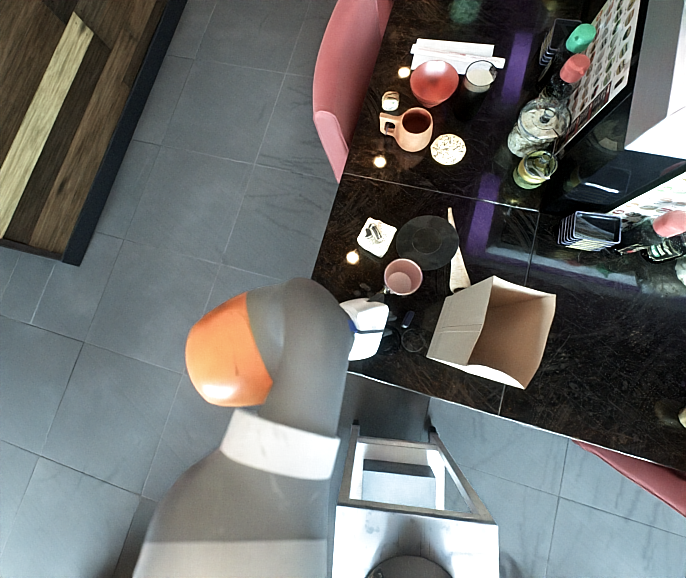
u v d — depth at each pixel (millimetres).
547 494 1252
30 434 1530
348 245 761
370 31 852
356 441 1130
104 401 1517
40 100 1315
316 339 266
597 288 683
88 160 1573
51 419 1531
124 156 1745
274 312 278
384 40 848
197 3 1872
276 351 278
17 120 1258
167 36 1810
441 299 715
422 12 849
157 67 1799
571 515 1230
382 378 700
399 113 806
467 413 1333
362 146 802
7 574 1428
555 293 691
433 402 1355
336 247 764
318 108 715
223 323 291
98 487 1450
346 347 300
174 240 1623
